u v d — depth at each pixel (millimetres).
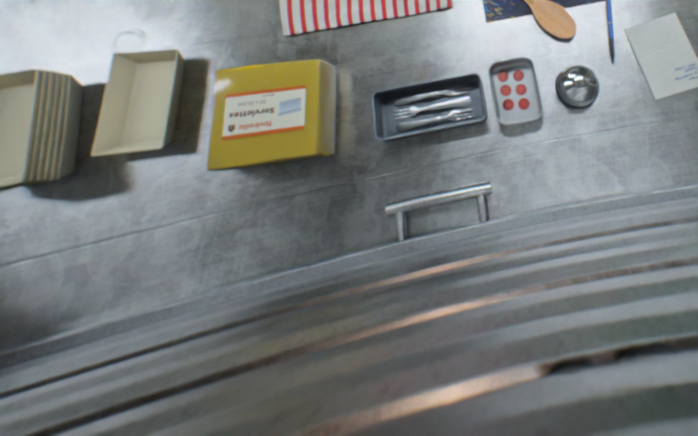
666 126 781
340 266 693
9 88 764
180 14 845
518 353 336
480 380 689
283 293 661
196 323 604
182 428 358
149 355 551
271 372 413
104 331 682
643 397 274
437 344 392
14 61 824
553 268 483
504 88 795
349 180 763
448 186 757
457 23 836
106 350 600
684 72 804
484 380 689
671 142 774
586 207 710
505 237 674
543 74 808
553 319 372
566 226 642
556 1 845
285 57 821
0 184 704
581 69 767
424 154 772
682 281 415
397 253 696
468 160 768
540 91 799
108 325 684
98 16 844
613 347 327
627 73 807
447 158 769
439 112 787
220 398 398
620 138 776
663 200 712
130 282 732
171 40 832
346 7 840
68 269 740
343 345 427
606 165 764
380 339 417
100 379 526
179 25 839
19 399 533
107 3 851
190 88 808
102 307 725
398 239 709
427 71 812
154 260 739
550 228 677
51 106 750
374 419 681
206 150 780
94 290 731
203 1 851
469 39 828
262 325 539
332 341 704
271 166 771
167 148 782
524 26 834
